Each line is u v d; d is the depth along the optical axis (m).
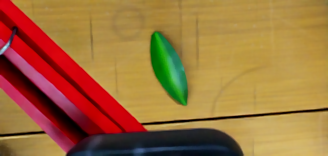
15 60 0.259
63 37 0.470
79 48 0.474
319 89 0.504
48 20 0.466
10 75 0.269
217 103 0.498
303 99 0.505
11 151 0.491
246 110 0.502
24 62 0.258
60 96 0.264
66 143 0.278
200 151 0.142
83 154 0.145
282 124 0.509
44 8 0.463
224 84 0.494
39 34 0.267
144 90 0.488
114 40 0.475
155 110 0.494
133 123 0.284
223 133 0.162
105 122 0.272
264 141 0.512
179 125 0.500
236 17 0.480
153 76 0.486
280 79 0.498
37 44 0.263
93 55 0.476
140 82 0.486
